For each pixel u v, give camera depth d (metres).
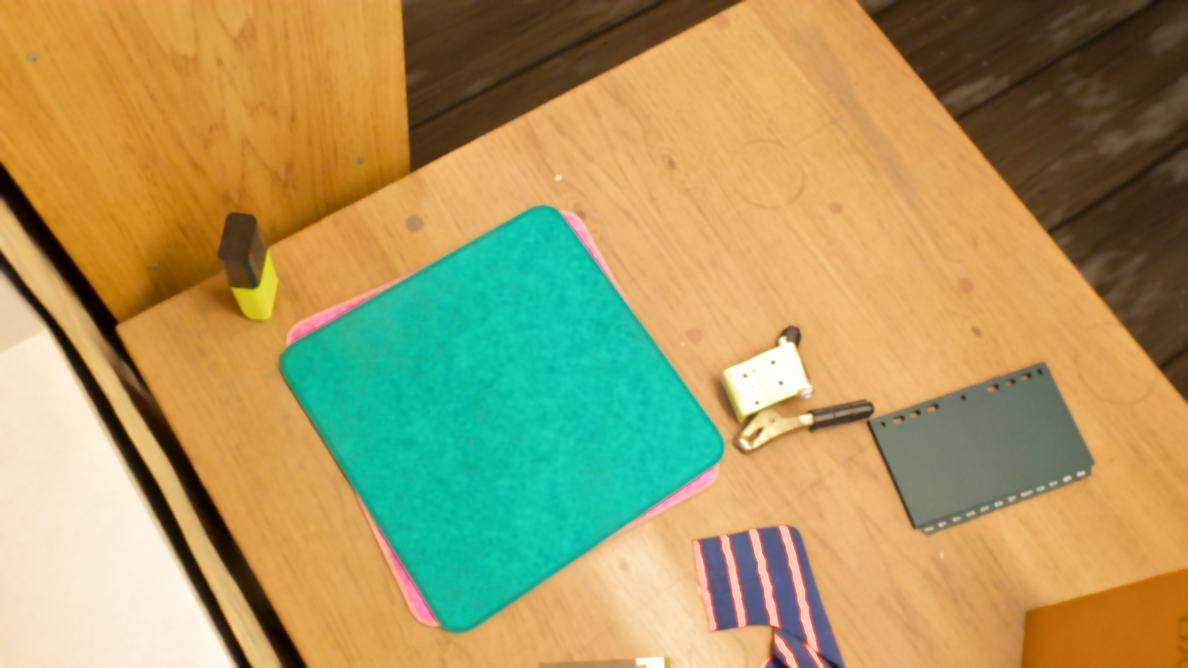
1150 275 2.054
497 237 1.009
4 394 0.772
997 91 2.155
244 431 0.931
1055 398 1.009
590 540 0.926
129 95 0.799
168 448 1.025
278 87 0.894
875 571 0.947
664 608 0.918
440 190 1.023
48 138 0.788
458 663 0.887
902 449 0.977
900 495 0.967
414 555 0.907
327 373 0.950
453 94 2.029
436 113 2.017
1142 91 2.190
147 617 0.733
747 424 0.965
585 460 0.948
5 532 0.741
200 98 0.848
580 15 2.113
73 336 0.829
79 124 0.794
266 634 0.951
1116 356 1.038
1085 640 0.843
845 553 0.949
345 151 1.037
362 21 0.884
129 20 0.737
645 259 1.021
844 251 1.045
